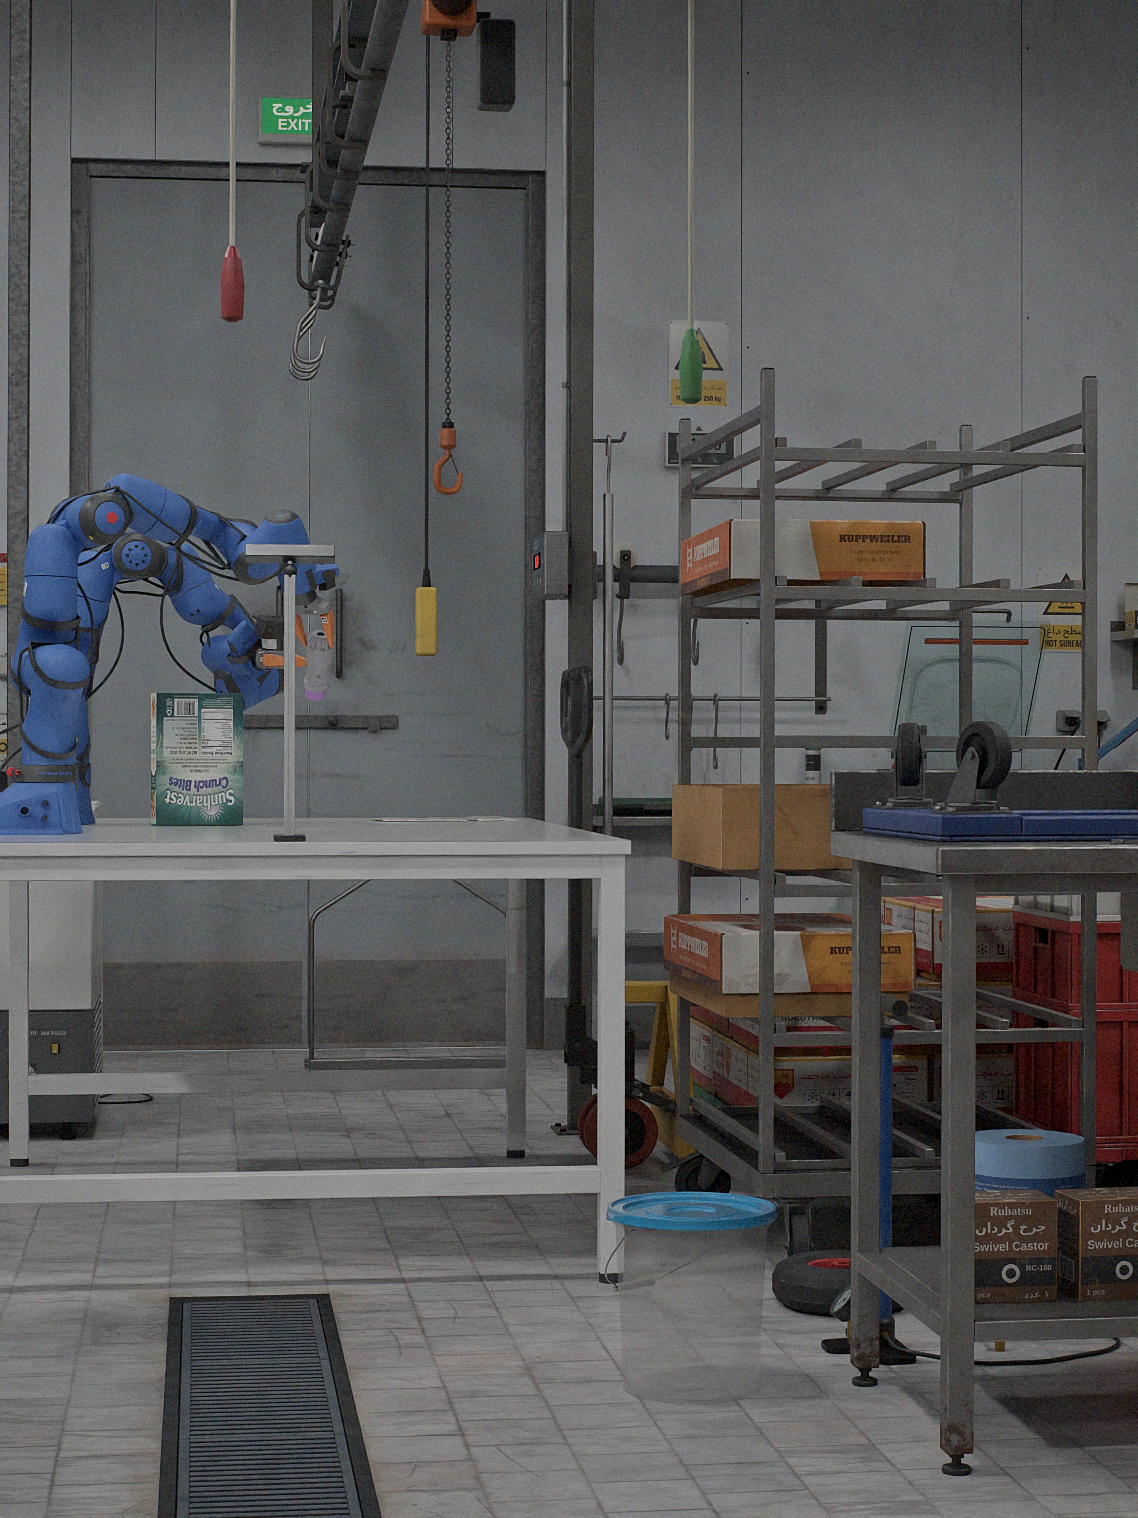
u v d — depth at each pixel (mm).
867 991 4351
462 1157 6785
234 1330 4766
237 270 3682
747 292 9268
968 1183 3818
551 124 9173
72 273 8996
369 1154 6830
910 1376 4426
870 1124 4352
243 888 9099
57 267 8951
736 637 9266
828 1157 5421
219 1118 7480
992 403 9387
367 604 9152
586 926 7218
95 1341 4672
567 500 7232
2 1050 7011
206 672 9079
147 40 8988
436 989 9187
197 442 9073
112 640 9037
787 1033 5236
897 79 9337
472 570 9200
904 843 3945
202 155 9014
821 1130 5537
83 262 9001
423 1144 7005
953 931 3814
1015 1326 3830
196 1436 4030
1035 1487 3757
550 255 9174
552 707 9181
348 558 9143
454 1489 3747
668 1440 4016
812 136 9297
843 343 9314
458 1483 3778
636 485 9217
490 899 8568
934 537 9360
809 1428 4087
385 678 9161
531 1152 6871
